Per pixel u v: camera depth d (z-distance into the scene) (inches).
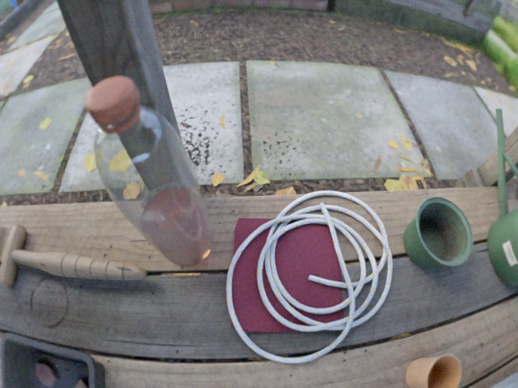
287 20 49.25
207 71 38.83
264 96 36.24
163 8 49.40
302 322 13.00
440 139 34.48
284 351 12.35
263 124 33.57
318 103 36.09
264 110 34.84
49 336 11.52
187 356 11.99
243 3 50.77
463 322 12.82
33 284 12.88
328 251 14.95
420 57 46.56
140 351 11.89
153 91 9.64
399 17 52.68
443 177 31.05
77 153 30.56
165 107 11.49
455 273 14.43
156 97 10.07
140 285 13.63
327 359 12.15
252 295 13.62
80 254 14.17
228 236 15.30
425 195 17.22
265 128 33.25
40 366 10.08
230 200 16.42
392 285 14.13
